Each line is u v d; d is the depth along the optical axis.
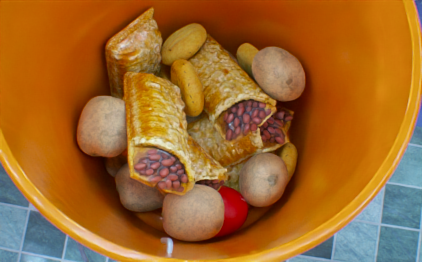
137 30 0.542
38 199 0.345
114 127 0.500
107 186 0.588
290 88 0.536
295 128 0.624
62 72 0.495
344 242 0.618
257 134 0.554
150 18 0.545
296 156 0.589
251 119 0.541
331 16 0.473
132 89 0.514
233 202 0.544
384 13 0.401
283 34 0.553
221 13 0.573
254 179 0.540
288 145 0.593
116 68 0.554
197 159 0.529
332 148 0.496
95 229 0.362
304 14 0.505
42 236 0.614
